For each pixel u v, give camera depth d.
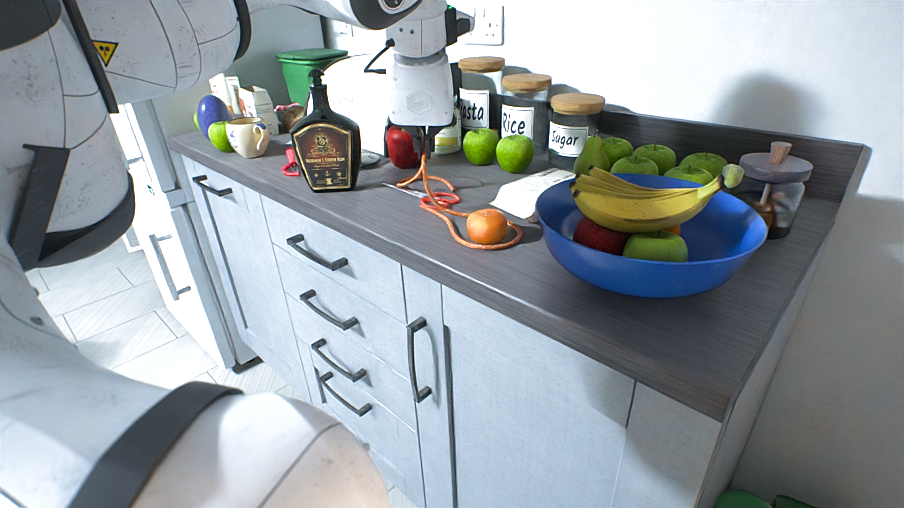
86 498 0.129
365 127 1.145
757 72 0.829
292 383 1.490
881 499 0.953
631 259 0.490
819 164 0.800
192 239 1.511
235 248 1.408
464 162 1.065
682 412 0.507
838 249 0.844
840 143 0.771
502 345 0.680
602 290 0.601
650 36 0.927
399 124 0.746
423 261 0.703
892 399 0.874
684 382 0.468
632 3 0.927
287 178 1.016
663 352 0.497
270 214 1.095
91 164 0.312
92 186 0.319
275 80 1.542
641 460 0.575
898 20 0.688
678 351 0.497
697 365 0.478
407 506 1.310
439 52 0.695
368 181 0.981
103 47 0.347
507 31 1.144
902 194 0.757
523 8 1.092
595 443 0.636
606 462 0.635
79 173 0.306
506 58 1.175
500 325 0.666
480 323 0.696
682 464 0.534
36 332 0.186
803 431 1.011
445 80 0.692
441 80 0.692
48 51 0.267
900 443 0.892
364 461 0.175
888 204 0.773
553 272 0.643
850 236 0.825
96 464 0.135
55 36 0.272
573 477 0.697
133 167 1.509
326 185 0.920
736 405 0.501
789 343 0.963
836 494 1.013
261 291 1.391
